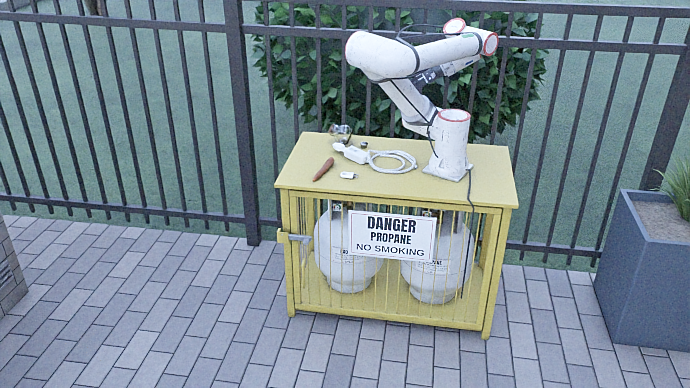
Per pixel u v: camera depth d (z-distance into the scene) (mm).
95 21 2417
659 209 2318
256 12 3719
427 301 2435
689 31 2099
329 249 2342
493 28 2945
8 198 2983
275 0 2253
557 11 2112
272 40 4093
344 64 2345
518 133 2375
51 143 2777
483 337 2319
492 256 2109
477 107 3128
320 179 2114
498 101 2321
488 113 3112
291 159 2251
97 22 2418
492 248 2092
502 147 2355
